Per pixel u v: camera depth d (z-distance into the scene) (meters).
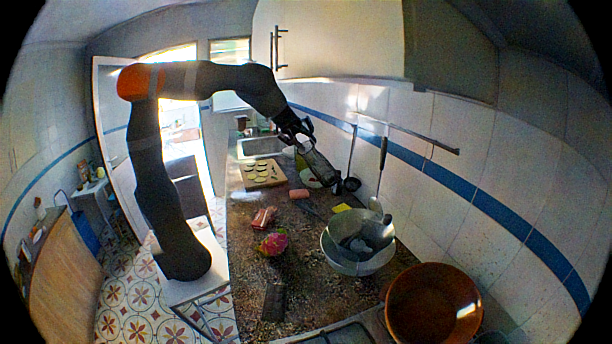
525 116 0.208
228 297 1.265
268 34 0.834
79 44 0.675
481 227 0.357
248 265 0.594
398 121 0.628
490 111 0.300
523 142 0.227
